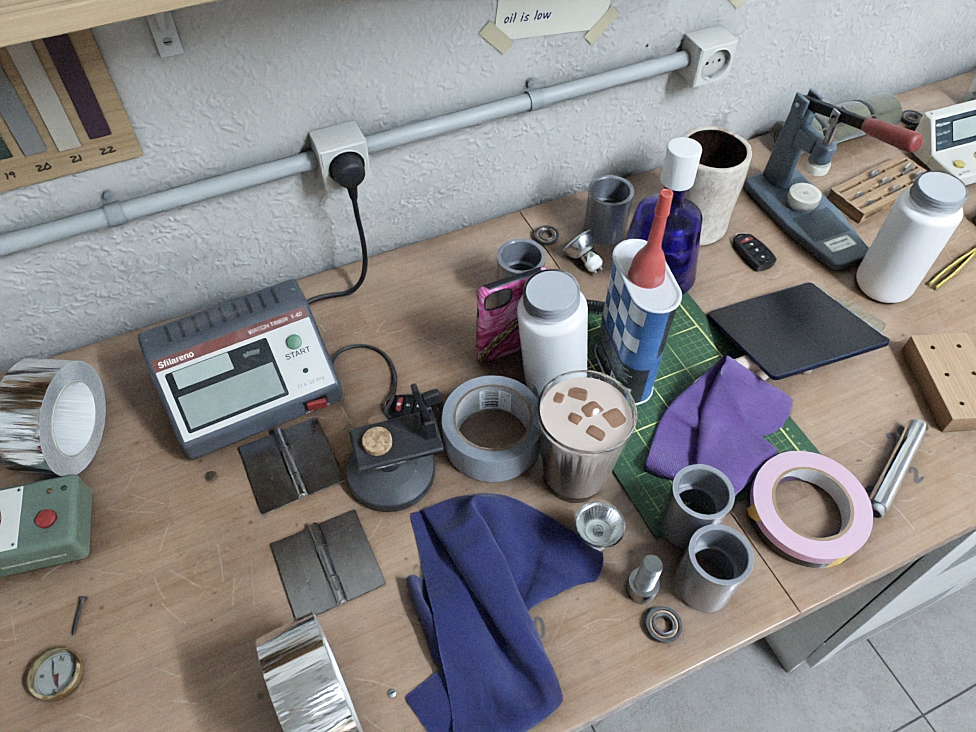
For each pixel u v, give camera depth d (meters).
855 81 1.216
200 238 0.916
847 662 1.570
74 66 0.705
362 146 0.864
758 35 1.053
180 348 0.827
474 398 0.868
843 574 0.777
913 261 0.924
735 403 0.866
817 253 1.033
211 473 0.840
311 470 0.843
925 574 1.099
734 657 1.575
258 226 0.939
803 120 1.017
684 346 0.947
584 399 0.757
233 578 0.773
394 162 0.953
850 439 0.872
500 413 0.892
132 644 0.734
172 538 0.799
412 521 0.809
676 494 0.747
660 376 0.920
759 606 0.758
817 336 0.899
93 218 0.813
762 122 1.195
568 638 0.739
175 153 0.822
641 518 0.814
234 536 0.800
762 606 0.758
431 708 0.700
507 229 1.074
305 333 0.864
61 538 0.746
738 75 1.095
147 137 0.795
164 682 0.713
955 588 1.503
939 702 1.523
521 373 0.926
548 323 0.778
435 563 0.780
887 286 0.965
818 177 1.142
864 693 1.534
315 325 0.869
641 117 1.076
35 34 0.498
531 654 0.703
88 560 0.784
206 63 0.764
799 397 0.906
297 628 0.636
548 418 0.745
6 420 0.754
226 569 0.779
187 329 0.840
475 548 0.764
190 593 0.764
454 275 1.021
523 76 0.938
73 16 0.499
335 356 0.925
